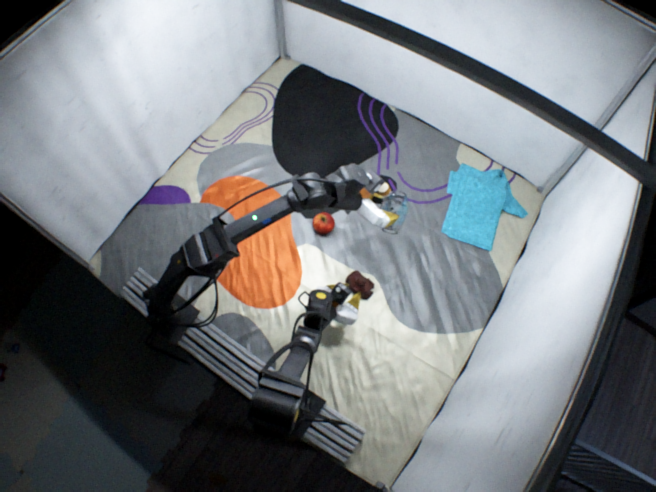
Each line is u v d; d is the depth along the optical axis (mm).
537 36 974
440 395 1144
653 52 771
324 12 655
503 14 983
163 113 1261
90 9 805
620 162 536
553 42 959
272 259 1306
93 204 1186
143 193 1386
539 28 950
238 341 1201
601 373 434
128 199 1338
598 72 936
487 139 1414
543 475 387
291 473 1736
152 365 1910
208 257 901
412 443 1089
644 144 652
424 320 1234
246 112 1542
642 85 811
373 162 1455
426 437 1056
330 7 646
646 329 1982
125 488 1654
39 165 925
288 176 1428
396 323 1230
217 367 1144
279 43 1589
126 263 1292
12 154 829
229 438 1794
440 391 1149
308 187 868
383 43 1325
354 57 1470
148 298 1056
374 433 1101
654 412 1806
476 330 1221
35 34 722
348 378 1164
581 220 859
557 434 402
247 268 1293
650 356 1935
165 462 1731
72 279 2075
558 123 561
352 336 1213
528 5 914
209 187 1408
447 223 1360
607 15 795
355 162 1454
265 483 1714
